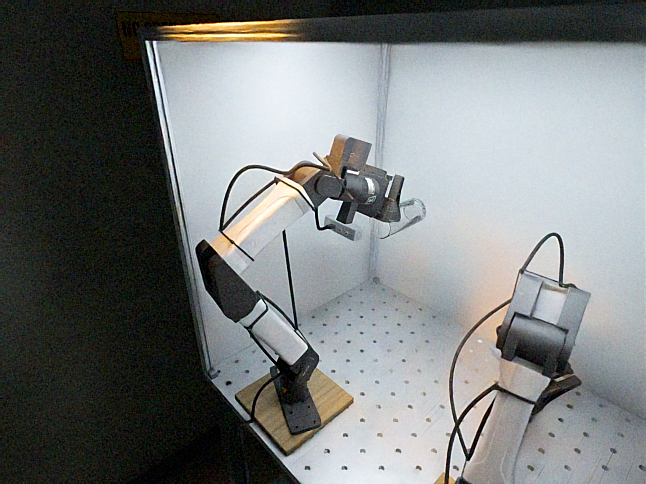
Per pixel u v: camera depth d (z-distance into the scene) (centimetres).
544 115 84.3
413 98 106.2
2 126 92.8
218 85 79.4
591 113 78.1
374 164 120.9
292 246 108.8
